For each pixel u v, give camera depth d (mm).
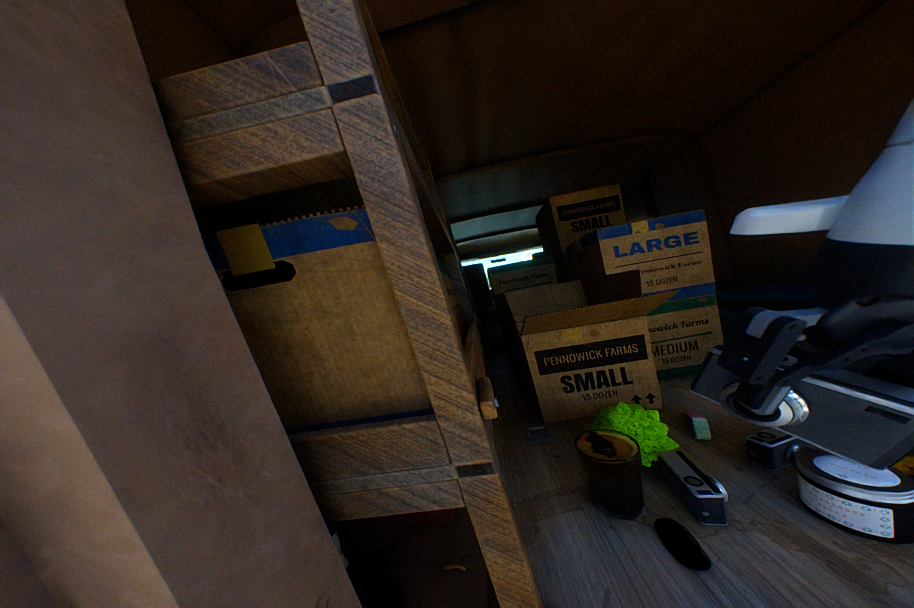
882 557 314
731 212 1302
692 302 861
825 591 293
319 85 203
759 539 357
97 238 144
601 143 1339
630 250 845
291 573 197
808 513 380
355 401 306
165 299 168
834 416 183
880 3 714
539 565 373
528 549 398
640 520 413
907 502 314
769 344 153
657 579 332
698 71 951
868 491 324
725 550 351
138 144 178
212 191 234
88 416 123
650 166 1618
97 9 177
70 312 127
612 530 405
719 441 559
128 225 160
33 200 126
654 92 1028
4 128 123
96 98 162
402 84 796
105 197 153
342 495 265
